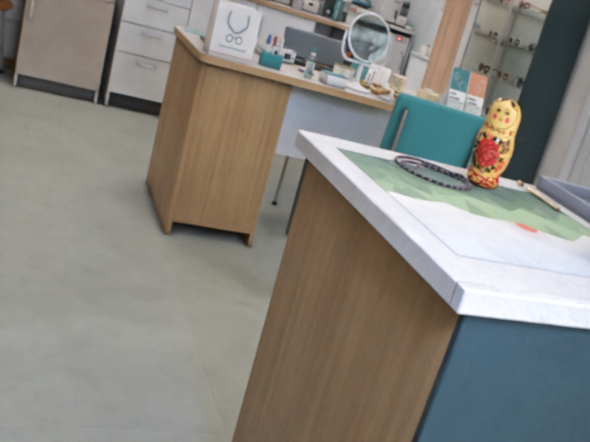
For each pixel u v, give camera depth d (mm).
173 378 2012
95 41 4405
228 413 1940
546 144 4779
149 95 4644
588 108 4437
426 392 851
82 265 2467
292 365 1226
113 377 1924
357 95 2981
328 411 1080
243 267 2891
